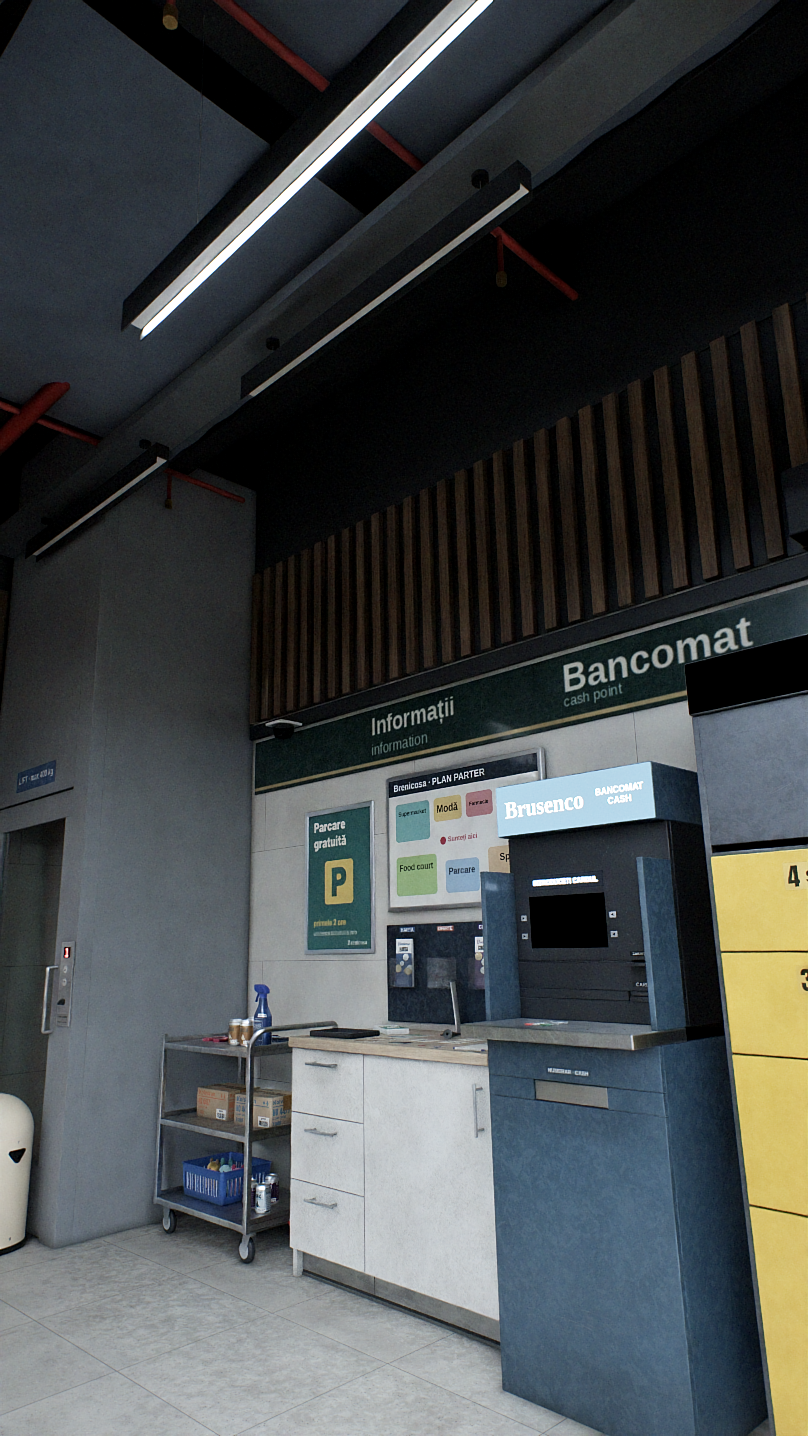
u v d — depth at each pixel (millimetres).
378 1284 3365
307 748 4950
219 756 5154
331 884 4639
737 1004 2420
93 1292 3535
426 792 4212
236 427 4847
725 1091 2708
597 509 3755
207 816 5024
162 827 4816
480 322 4481
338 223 3496
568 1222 2620
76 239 3410
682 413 3574
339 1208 3500
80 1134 4229
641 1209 2470
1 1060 5240
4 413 5420
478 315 4499
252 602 5515
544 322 4171
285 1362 2898
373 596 4701
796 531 2997
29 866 5552
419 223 3209
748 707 2545
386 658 4602
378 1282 3366
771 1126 2313
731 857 2493
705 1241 2482
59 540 5211
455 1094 3183
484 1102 3089
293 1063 3825
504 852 3827
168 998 4660
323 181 3836
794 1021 2311
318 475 5269
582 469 3847
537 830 3035
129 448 4589
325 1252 3517
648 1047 2471
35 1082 5349
